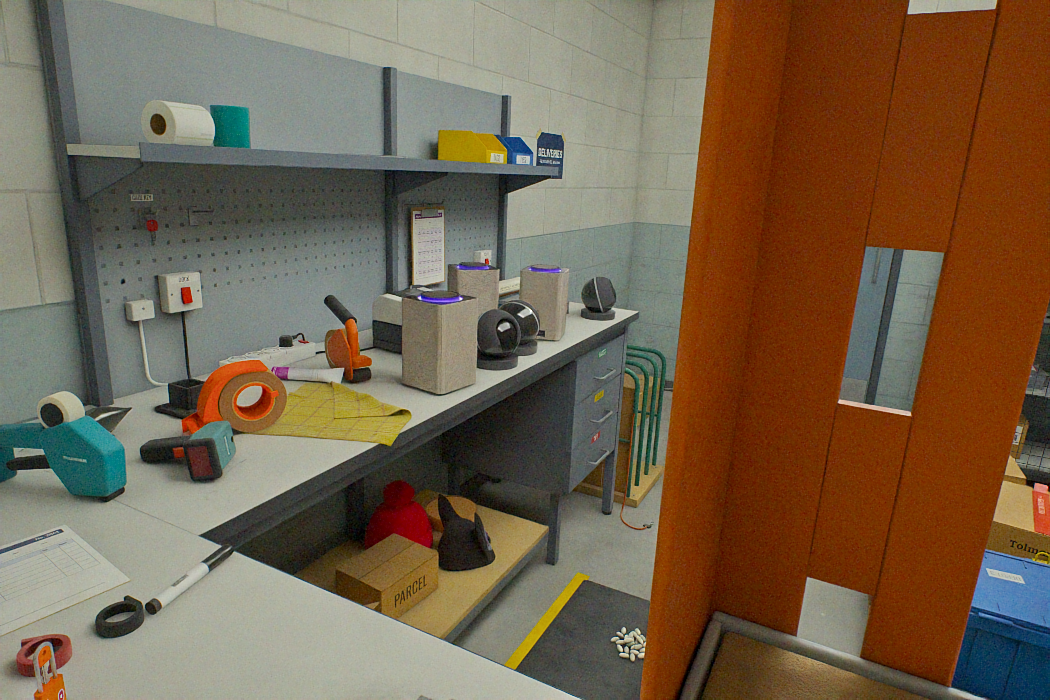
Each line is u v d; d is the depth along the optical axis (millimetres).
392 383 1658
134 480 1108
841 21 83
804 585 101
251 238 1721
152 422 1350
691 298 66
